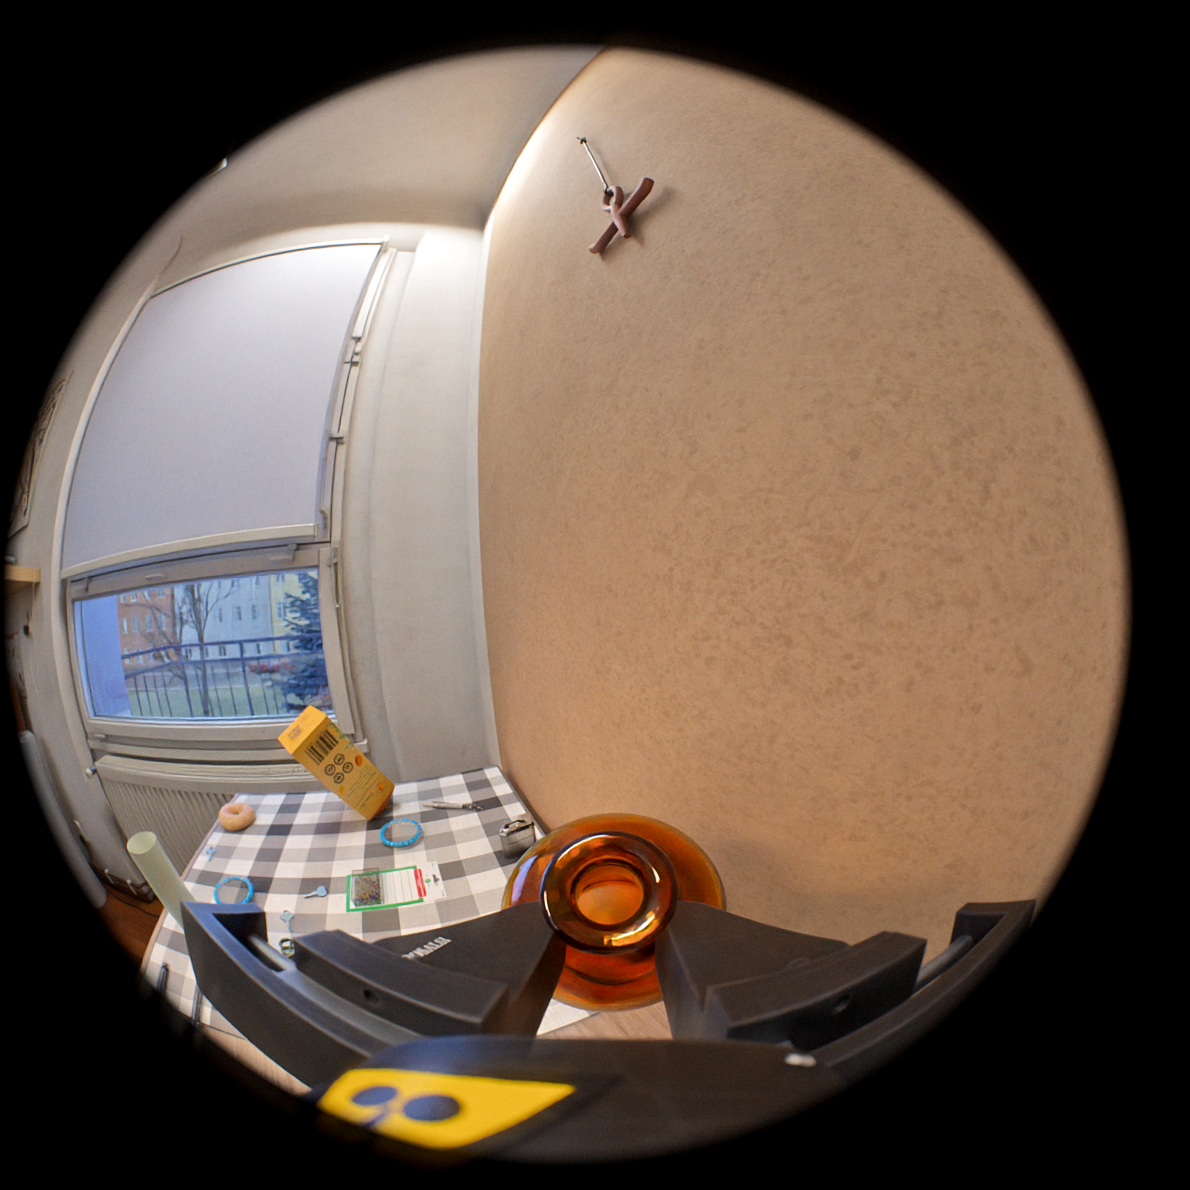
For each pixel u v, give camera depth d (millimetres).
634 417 234
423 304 800
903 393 72
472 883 342
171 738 480
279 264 481
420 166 448
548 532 397
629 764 278
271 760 696
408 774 829
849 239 51
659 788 240
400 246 757
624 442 250
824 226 57
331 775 407
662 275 171
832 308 83
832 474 114
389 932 231
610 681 299
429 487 863
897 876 69
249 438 596
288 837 351
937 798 65
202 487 533
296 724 420
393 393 794
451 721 894
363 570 857
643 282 190
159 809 353
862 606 109
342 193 433
